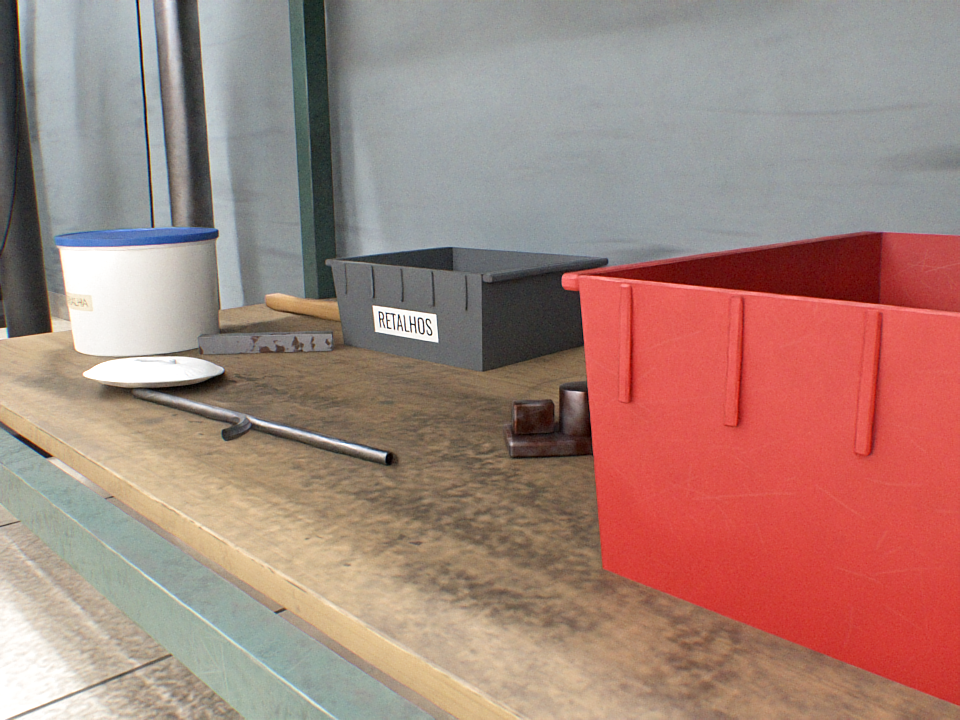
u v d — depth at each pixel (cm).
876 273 64.4
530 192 110.0
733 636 37.2
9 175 174.5
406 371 87.5
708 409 37.1
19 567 89.1
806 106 82.7
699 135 91.5
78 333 98.1
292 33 130.7
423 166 123.8
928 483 30.9
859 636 34.3
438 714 64.2
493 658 35.9
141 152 190.3
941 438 30.2
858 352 31.7
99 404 76.6
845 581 34.2
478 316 85.2
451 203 120.9
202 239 98.8
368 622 38.9
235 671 41.1
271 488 55.7
